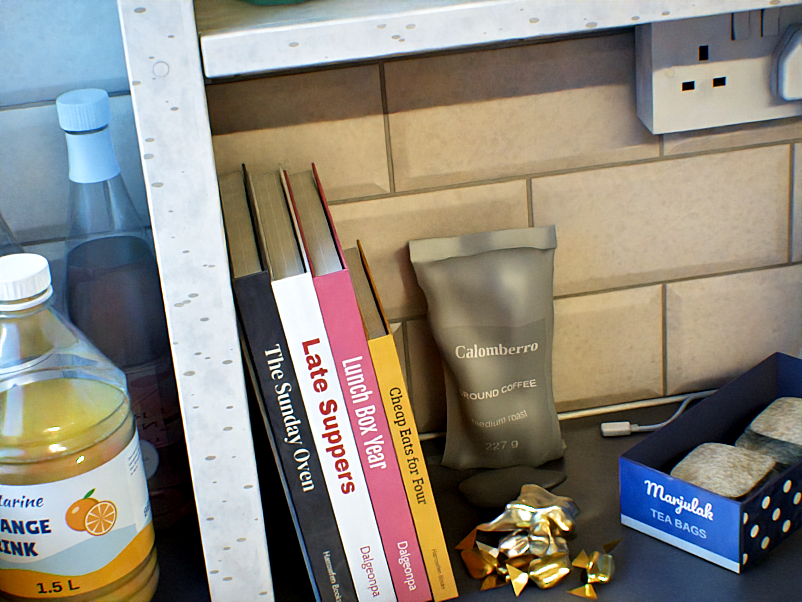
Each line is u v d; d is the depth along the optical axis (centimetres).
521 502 109.5
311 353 99.4
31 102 112.5
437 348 124.8
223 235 95.0
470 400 118.0
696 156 122.0
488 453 120.5
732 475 112.0
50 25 110.2
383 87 116.1
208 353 97.9
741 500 110.6
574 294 125.2
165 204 93.6
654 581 108.5
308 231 104.5
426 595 108.0
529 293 115.7
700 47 115.1
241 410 99.8
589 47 116.9
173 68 90.5
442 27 91.9
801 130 122.2
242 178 111.8
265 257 100.5
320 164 117.2
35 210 115.3
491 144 118.6
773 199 124.0
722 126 120.9
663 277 125.5
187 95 91.2
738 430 123.0
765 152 122.5
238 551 103.9
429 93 116.3
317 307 98.2
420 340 124.3
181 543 117.1
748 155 122.4
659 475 110.4
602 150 120.2
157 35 89.6
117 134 114.0
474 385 117.5
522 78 116.9
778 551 110.4
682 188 122.4
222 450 100.7
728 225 124.3
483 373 117.5
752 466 112.9
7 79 111.2
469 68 116.0
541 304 116.6
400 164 118.3
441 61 115.7
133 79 90.4
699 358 128.7
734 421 122.3
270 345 98.8
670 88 114.2
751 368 122.1
